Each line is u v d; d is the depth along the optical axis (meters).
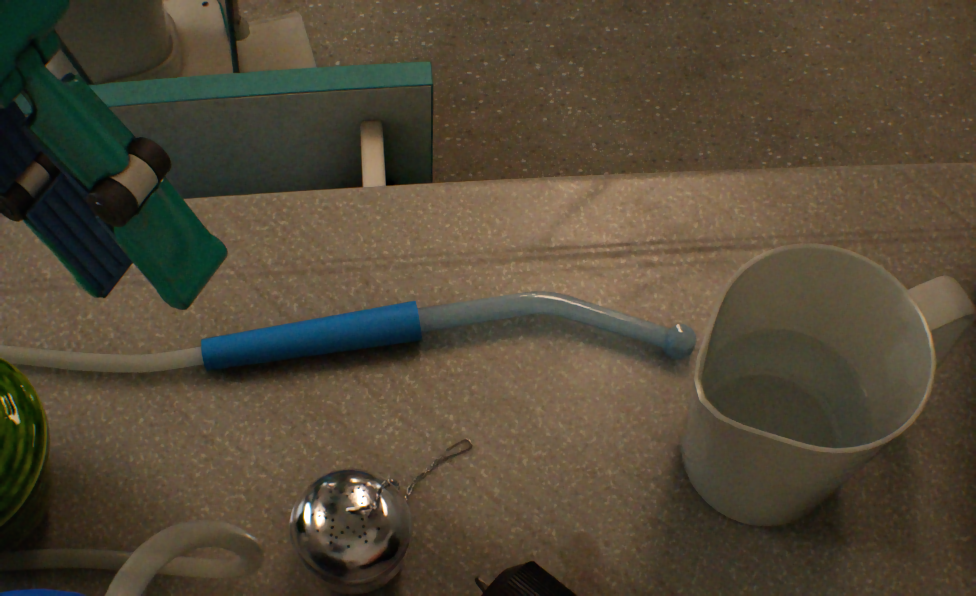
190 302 0.399
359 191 0.625
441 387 0.578
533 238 0.617
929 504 0.561
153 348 0.580
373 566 0.493
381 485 0.500
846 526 0.554
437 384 0.578
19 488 0.471
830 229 0.628
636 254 0.615
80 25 1.349
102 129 0.363
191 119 0.706
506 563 0.540
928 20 1.897
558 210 0.625
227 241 0.608
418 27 1.831
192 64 1.507
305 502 0.498
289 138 0.733
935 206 0.638
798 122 1.784
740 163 1.744
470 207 0.623
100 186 0.366
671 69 1.816
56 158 0.358
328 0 1.850
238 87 0.696
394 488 0.510
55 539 0.534
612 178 0.636
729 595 0.538
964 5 1.919
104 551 0.533
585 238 0.618
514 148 1.736
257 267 0.602
